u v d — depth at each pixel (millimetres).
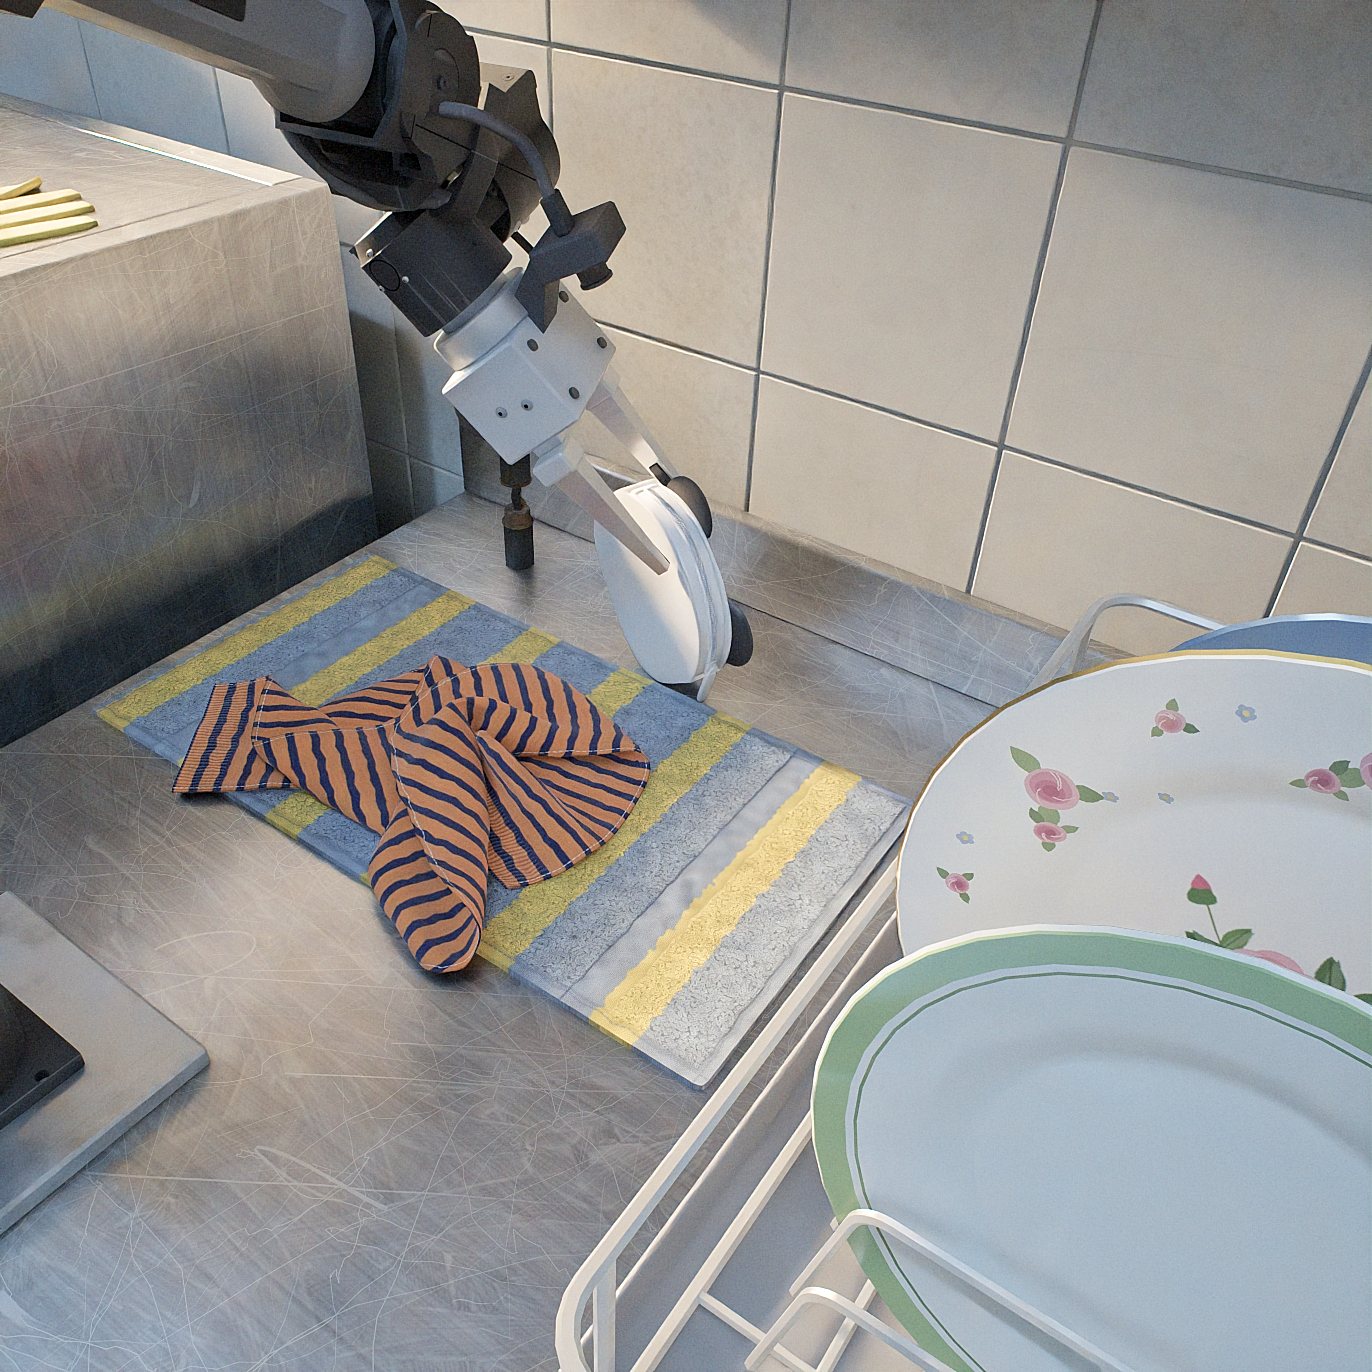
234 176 723
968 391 629
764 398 704
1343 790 311
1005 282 589
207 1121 474
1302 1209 288
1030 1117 325
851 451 688
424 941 532
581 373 601
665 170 667
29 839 590
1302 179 497
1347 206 493
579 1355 285
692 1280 430
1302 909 341
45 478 637
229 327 697
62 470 644
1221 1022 269
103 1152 462
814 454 704
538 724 631
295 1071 494
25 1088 465
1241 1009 263
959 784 375
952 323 615
